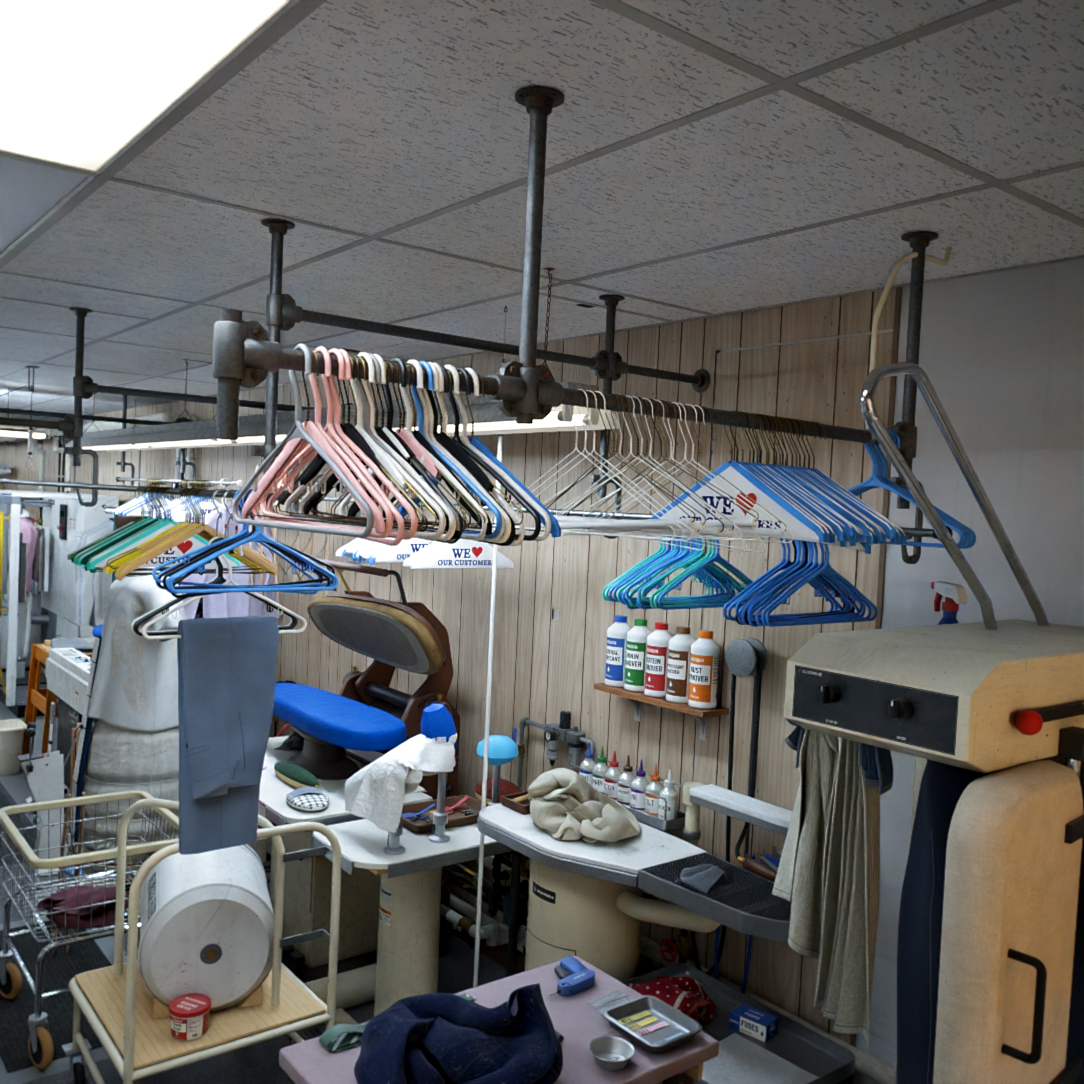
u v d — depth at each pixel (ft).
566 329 11.539
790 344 9.560
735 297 9.399
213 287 10.075
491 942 12.580
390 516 3.808
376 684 14.005
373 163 6.092
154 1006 9.234
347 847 10.338
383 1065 5.746
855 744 6.576
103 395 23.099
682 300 9.648
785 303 9.528
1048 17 3.983
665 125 5.258
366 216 7.259
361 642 13.564
